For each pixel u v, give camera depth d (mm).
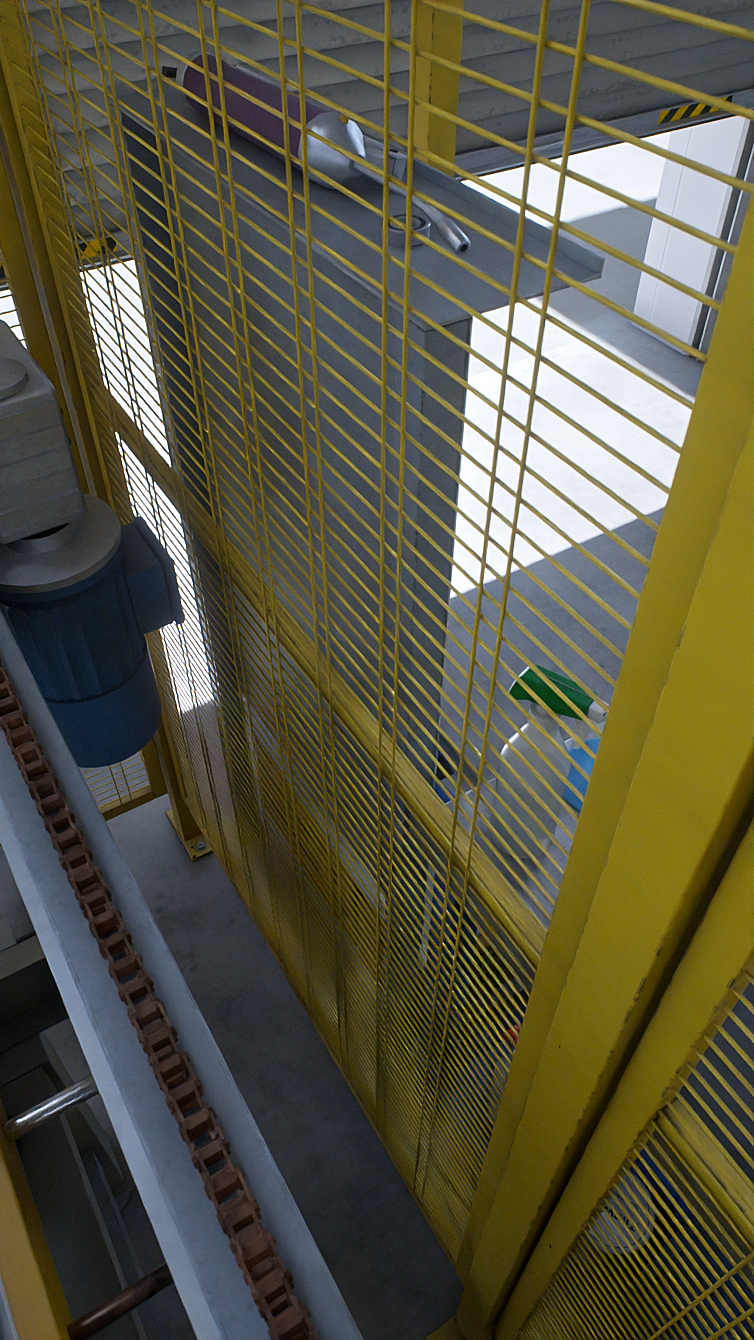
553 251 397
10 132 1075
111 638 1040
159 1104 540
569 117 360
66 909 626
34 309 1226
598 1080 646
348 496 1022
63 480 926
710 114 2869
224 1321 468
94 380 1277
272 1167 516
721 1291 989
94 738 1115
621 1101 658
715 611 372
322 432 1017
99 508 1021
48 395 863
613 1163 713
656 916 498
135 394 1071
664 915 491
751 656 365
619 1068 655
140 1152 555
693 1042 542
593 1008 608
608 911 541
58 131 2001
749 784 411
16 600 952
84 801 687
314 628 843
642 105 2742
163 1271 826
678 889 470
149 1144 525
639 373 384
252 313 1058
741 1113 875
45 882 641
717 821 423
